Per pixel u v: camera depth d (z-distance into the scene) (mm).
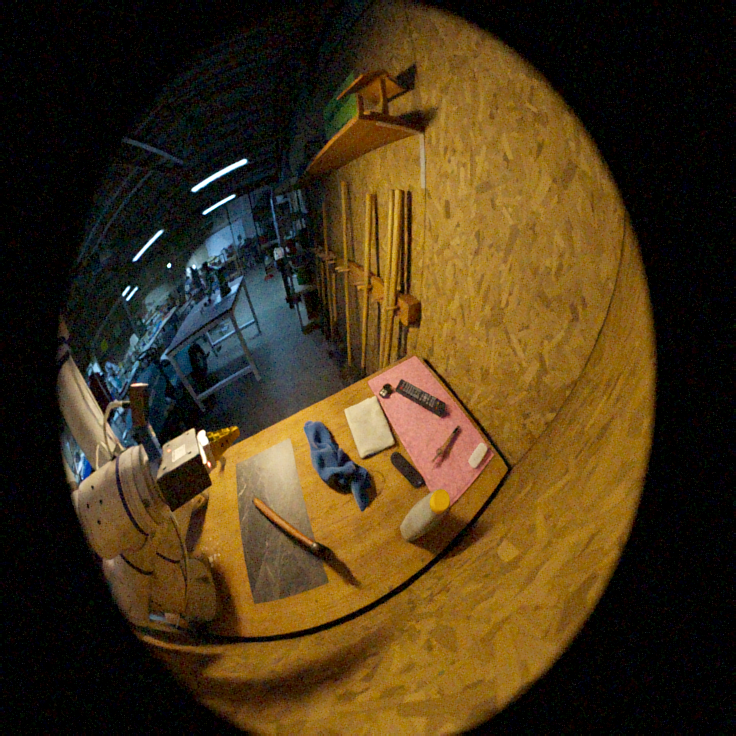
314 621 275
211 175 1619
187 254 6114
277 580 340
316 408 709
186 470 136
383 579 343
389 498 479
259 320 3233
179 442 178
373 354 1553
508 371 446
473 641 51
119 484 55
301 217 1824
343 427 645
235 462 577
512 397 448
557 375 273
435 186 454
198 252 6485
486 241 381
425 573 344
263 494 504
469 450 519
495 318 446
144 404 115
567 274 181
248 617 250
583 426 108
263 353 2515
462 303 560
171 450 157
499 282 392
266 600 297
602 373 87
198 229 5863
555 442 202
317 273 2094
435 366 823
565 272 185
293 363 2282
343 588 335
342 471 479
